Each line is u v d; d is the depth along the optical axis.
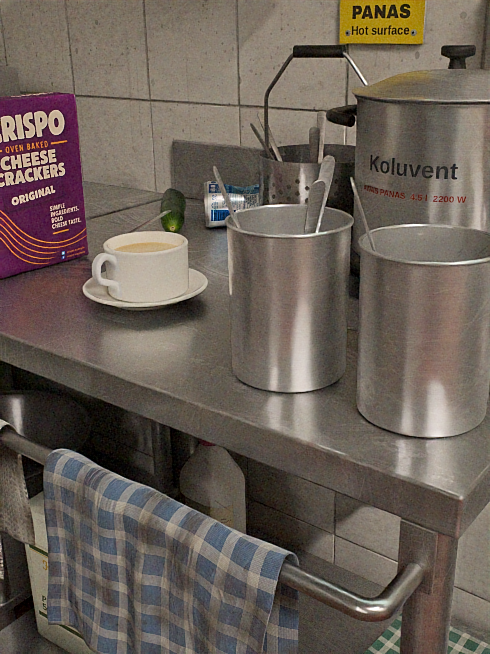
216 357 0.735
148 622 0.664
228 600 0.592
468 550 1.261
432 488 0.528
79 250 1.041
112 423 1.761
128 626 0.699
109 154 1.496
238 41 1.235
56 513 0.715
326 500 1.423
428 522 0.538
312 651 1.220
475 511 0.543
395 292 0.553
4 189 0.935
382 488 0.554
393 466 0.552
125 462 1.777
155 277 0.842
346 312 0.669
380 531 1.365
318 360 0.654
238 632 0.599
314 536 1.471
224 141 1.313
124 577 0.678
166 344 0.767
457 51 0.807
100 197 1.405
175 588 0.632
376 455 0.567
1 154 0.921
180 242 0.892
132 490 0.644
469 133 0.753
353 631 1.258
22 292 0.923
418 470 0.547
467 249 0.619
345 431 0.600
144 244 0.910
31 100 0.935
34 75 1.560
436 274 0.536
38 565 1.191
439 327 0.551
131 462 1.762
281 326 0.638
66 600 0.758
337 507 1.411
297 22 1.158
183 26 1.291
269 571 0.557
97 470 0.669
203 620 0.618
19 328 0.815
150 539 0.631
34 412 1.776
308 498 1.450
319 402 0.646
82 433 1.610
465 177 0.769
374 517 1.363
